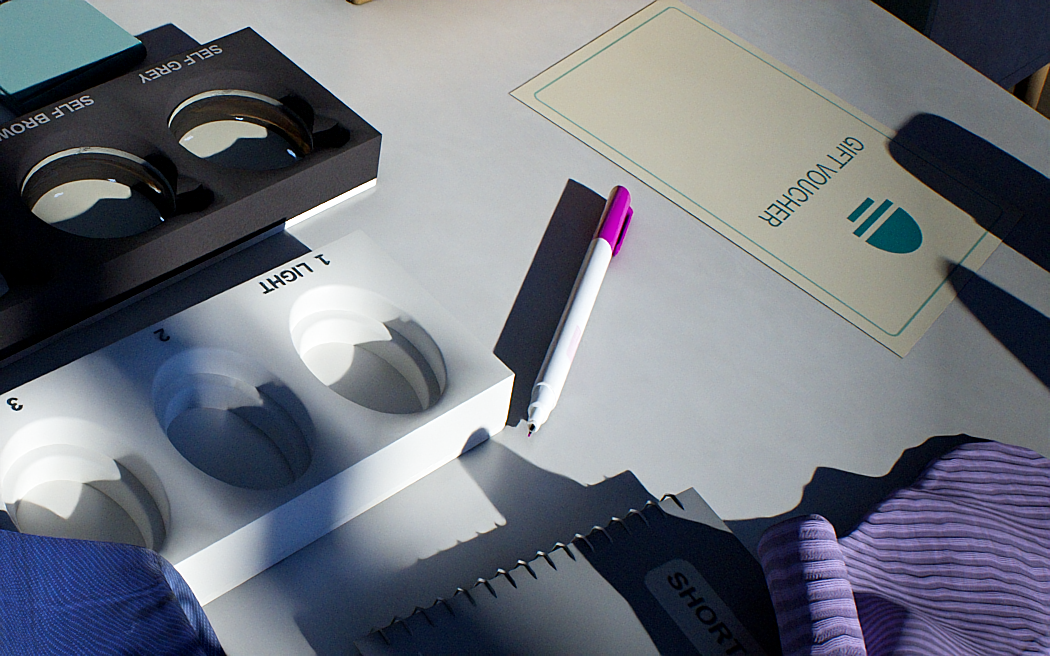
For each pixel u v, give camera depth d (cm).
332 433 57.2
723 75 81.7
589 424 62.1
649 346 65.8
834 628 49.1
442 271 67.9
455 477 59.4
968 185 77.1
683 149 76.4
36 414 56.5
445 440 59.2
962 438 63.7
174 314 64.4
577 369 64.3
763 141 77.7
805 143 78.0
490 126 76.1
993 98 83.6
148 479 55.6
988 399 65.6
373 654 51.8
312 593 54.9
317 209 69.8
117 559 51.1
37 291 61.1
